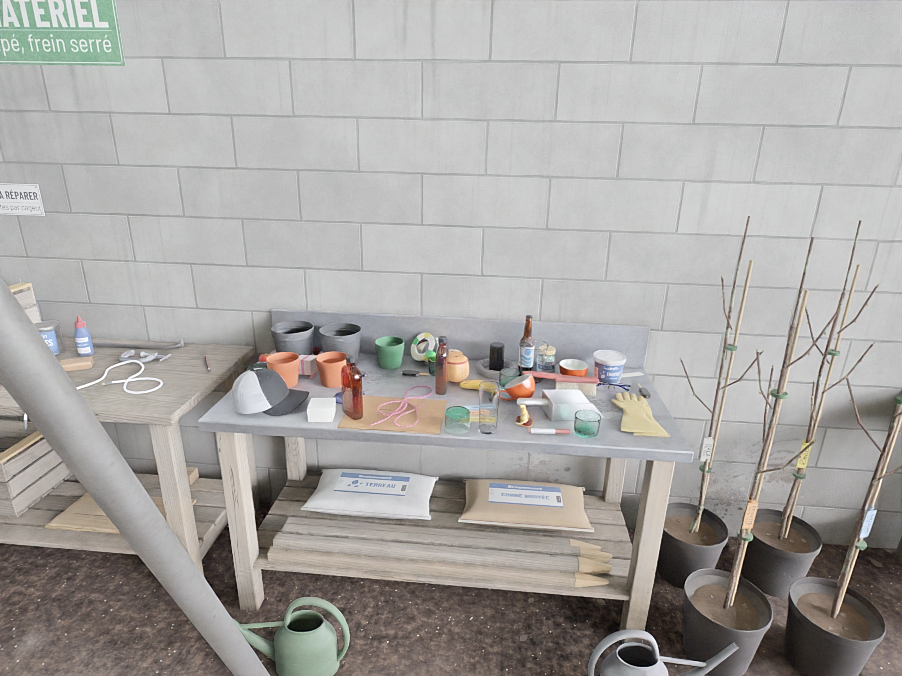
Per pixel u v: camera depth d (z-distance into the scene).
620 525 2.361
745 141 2.052
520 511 2.292
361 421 1.864
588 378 2.094
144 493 0.500
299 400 1.928
